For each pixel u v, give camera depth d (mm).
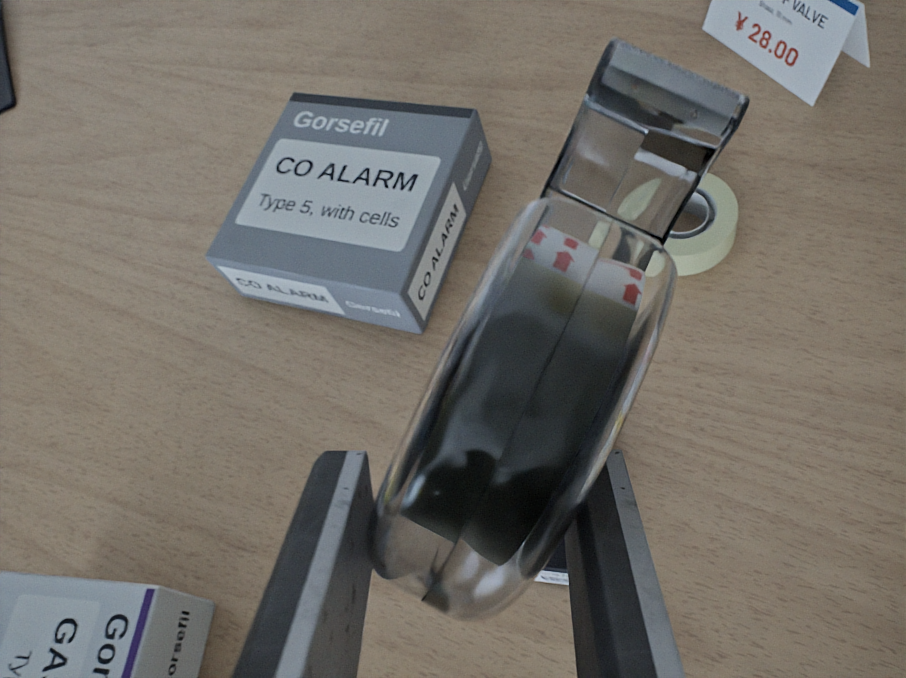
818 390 351
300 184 431
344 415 407
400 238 395
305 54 552
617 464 121
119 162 548
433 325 419
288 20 575
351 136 438
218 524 396
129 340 469
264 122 530
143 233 509
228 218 432
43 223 538
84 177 550
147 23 619
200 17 605
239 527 392
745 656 310
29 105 607
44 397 464
